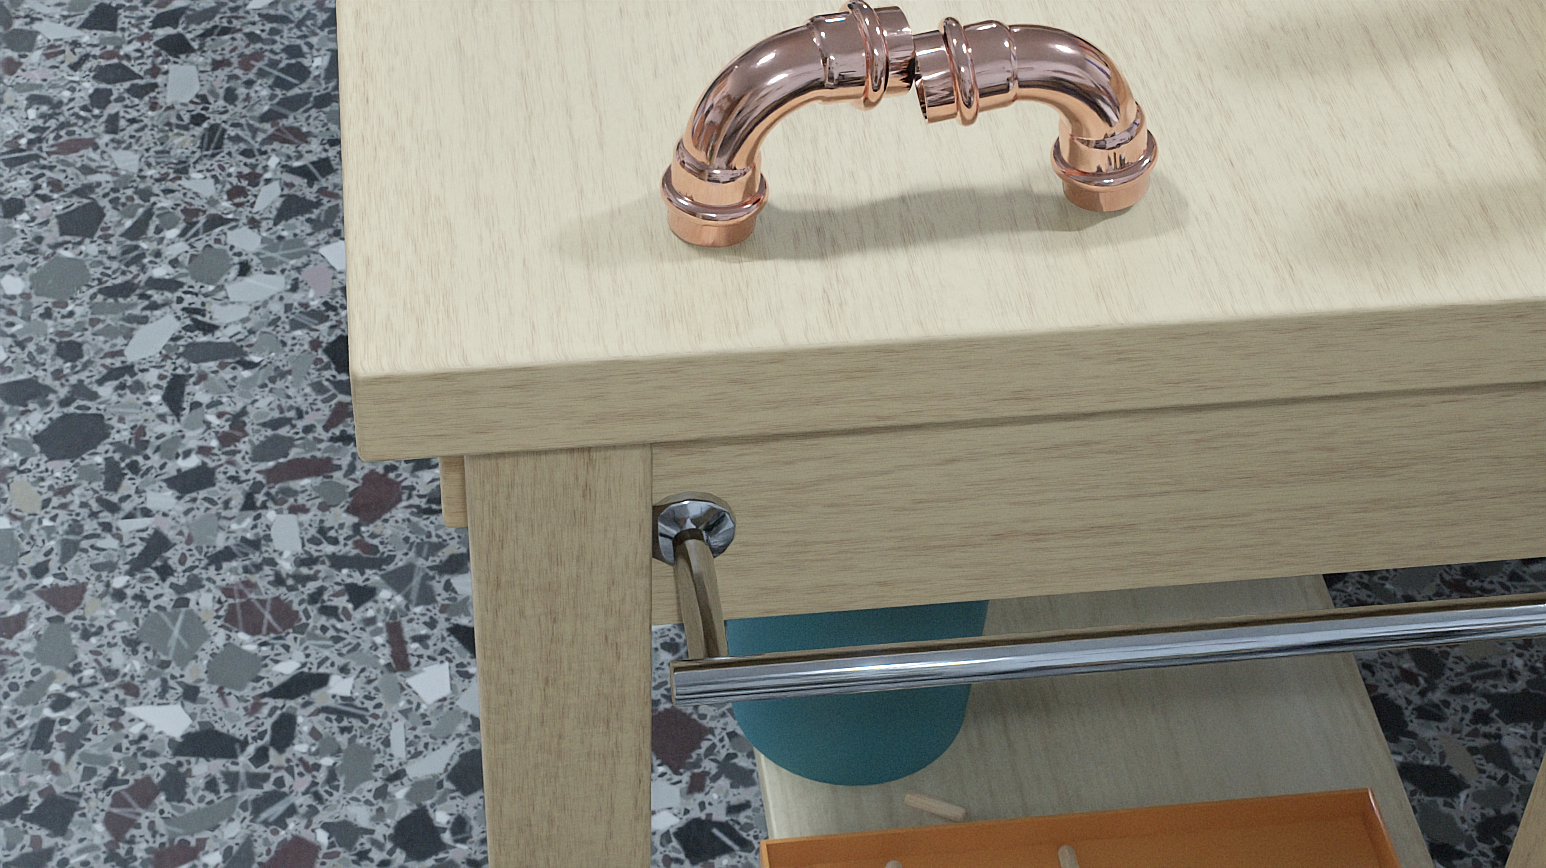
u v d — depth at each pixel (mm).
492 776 902
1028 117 825
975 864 1319
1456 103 837
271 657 1669
